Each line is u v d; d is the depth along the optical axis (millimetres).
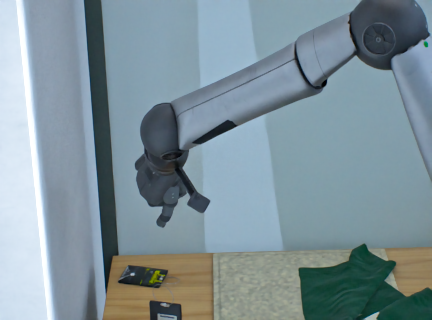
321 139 2022
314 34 1388
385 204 2076
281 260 2046
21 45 1331
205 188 2058
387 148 2031
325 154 2034
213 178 2050
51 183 1617
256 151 2030
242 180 2053
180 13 1926
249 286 1960
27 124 1364
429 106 1344
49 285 1496
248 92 1433
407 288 1948
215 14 1928
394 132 2019
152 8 1922
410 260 2043
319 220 2087
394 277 1985
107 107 1983
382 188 2063
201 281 1989
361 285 1932
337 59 1365
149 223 2085
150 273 2006
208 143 2023
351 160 2040
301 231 2096
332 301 1893
